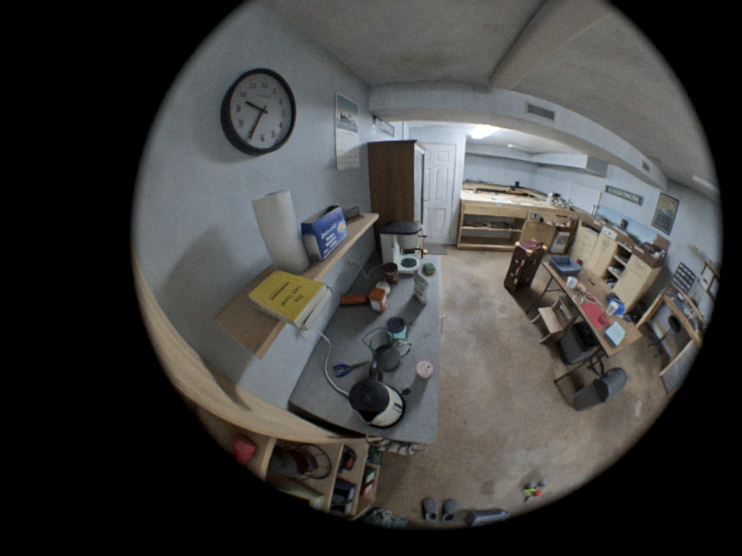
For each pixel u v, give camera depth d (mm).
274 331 214
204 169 143
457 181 2917
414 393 456
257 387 210
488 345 1434
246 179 285
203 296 146
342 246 536
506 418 727
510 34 311
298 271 375
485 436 618
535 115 903
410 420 355
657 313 764
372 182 1224
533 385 946
